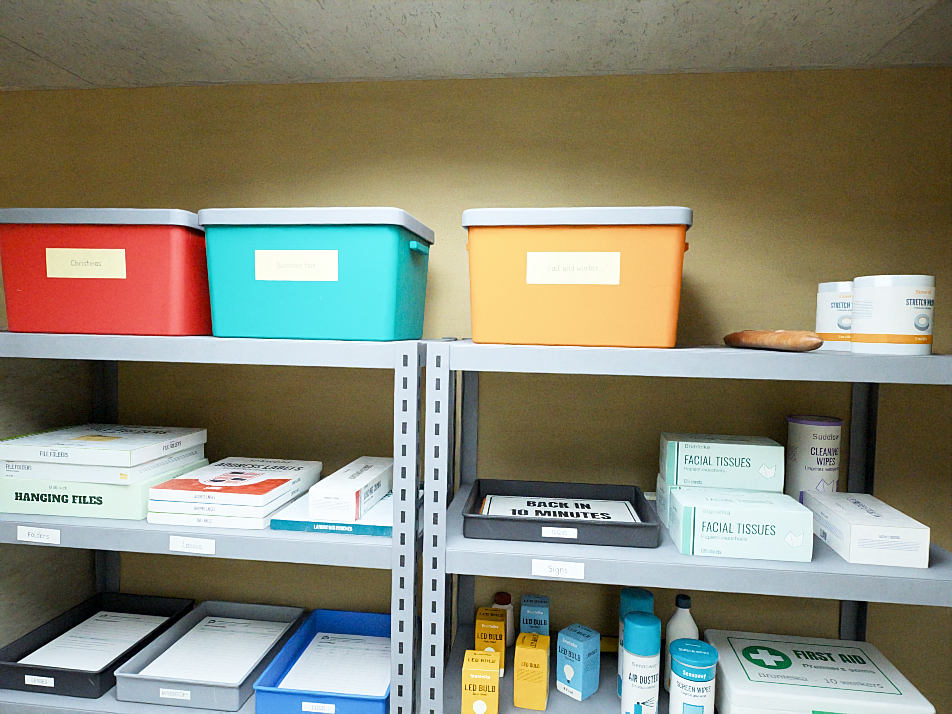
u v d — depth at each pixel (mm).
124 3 1172
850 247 1405
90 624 1455
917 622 1426
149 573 1646
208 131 1570
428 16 1198
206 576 1627
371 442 1558
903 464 1413
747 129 1420
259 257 1171
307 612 1578
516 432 1514
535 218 1098
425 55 1371
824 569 1012
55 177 1625
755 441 1212
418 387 1076
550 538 1107
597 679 1260
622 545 1095
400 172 1518
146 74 1509
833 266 1411
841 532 1074
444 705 1204
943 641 1421
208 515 1156
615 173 1458
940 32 1218
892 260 1396
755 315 1436
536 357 1037
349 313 1156
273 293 1175
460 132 1496
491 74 1460
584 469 1499
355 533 1128
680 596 1264
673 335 1092
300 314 1171
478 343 1155
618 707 1209
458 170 1501
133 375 1625
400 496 1073
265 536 1113
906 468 1413
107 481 1186
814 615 1452
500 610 1349
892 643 1434
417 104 1505
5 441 1230
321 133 1536
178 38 1313
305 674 1281
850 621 1431
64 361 1510
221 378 1597
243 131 1560
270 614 1489
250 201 1566
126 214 1187
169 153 1585
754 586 1013
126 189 1603
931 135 1375
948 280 1385
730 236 1435
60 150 1620
